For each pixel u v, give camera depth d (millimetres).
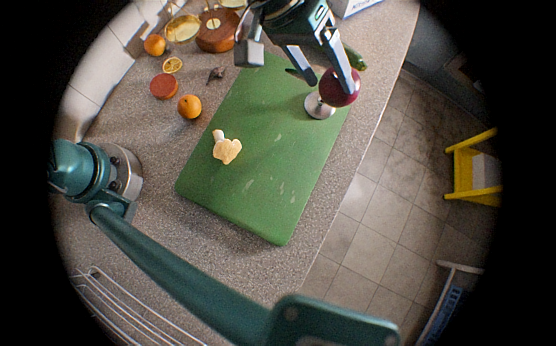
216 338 363
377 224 1297
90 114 416
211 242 393
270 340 74
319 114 419
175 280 125
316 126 422
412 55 1270
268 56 449
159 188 409
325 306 77
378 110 442
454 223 1300
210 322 103
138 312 367
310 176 405
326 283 1235
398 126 1410
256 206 394
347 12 463
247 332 92
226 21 439
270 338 74
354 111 441
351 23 483
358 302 1216
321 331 75
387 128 1405
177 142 425
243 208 393
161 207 403
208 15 442
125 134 427
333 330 75
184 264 137
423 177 1351
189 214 401
